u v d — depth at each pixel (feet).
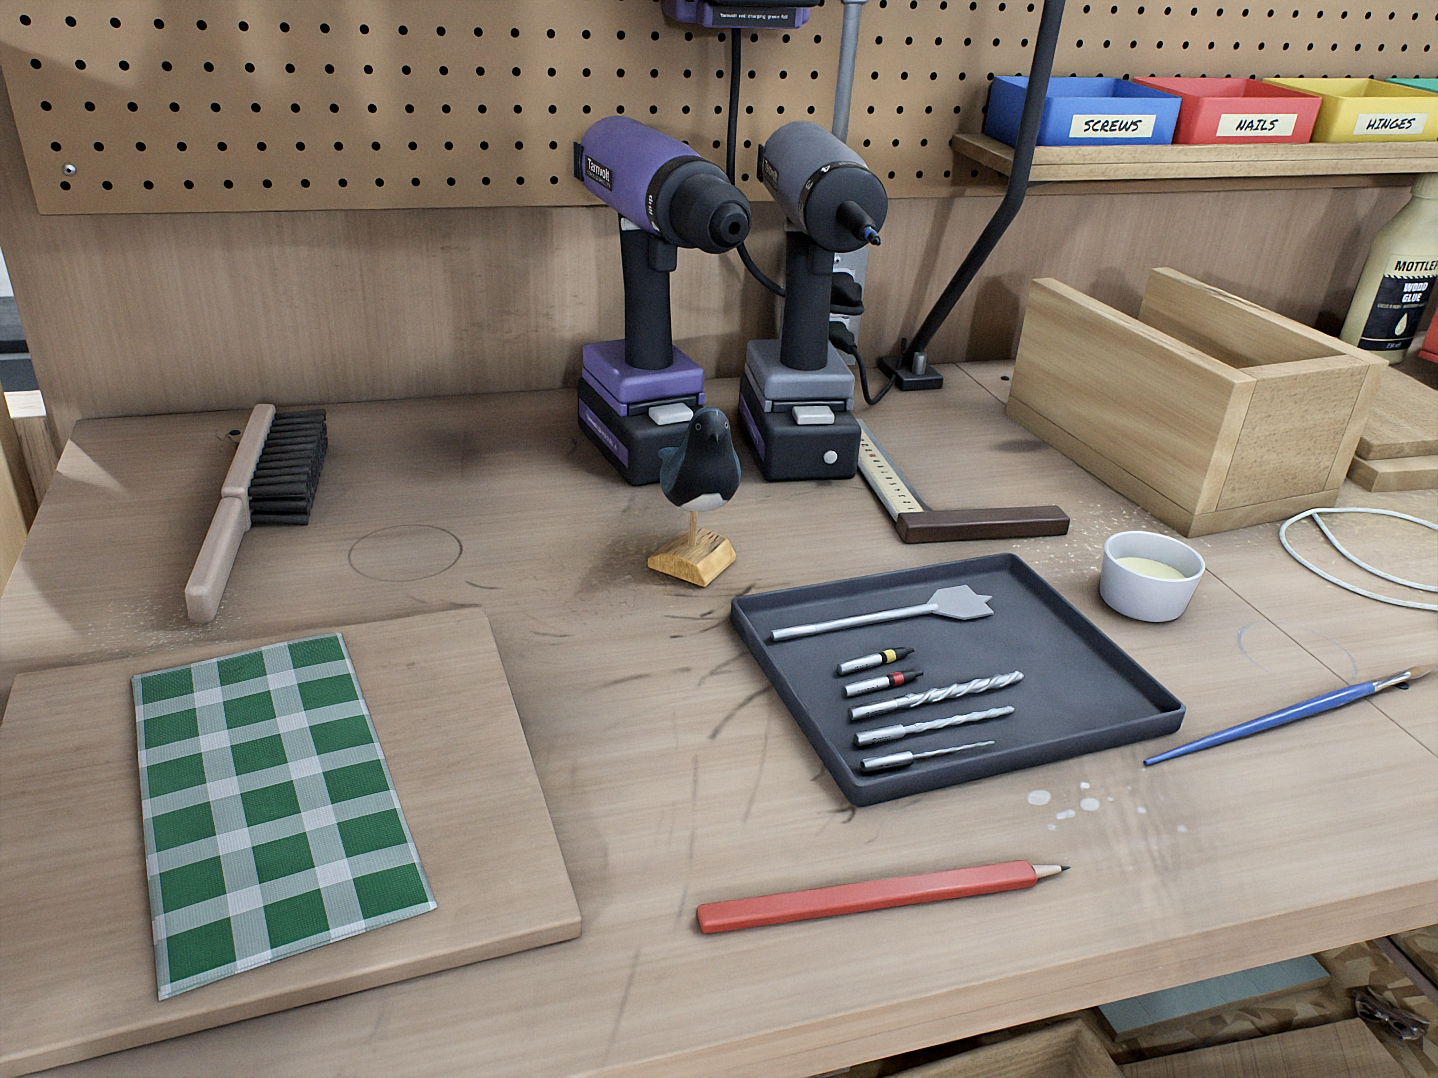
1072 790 1.868
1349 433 2.659
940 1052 4.152
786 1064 1.504
